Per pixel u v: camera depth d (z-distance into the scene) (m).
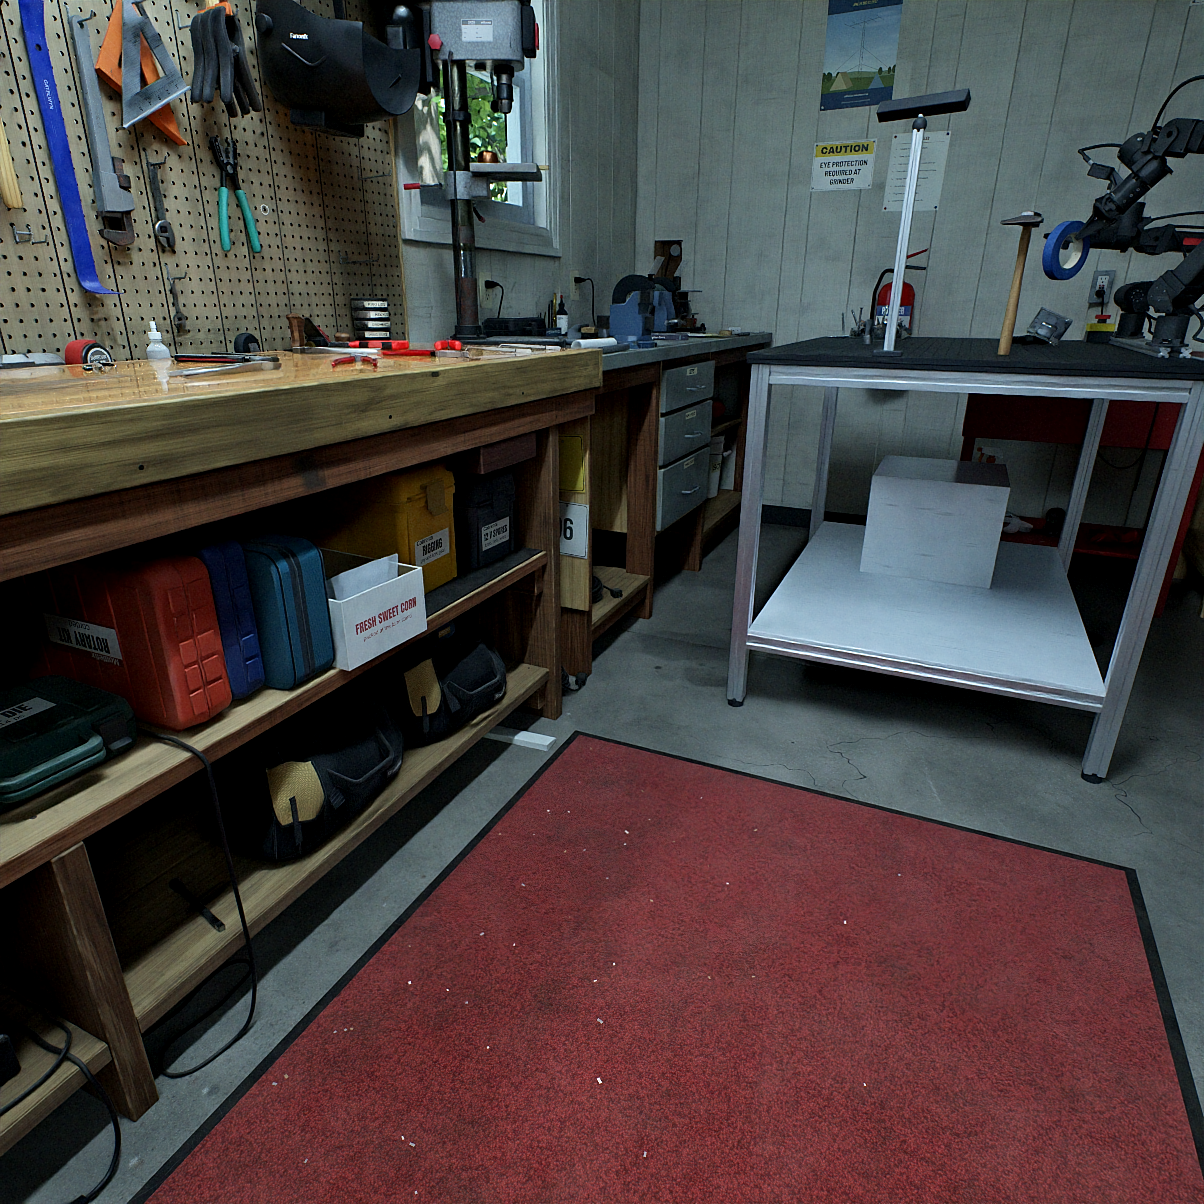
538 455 1.774
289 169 1.791
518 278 2.793
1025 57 2.839
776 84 3.199
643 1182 0.955
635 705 2.096
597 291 3.384
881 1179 0.959
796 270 3.401
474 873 1.469
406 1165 0.972
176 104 1.525
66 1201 0.936
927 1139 1.006
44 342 1.377
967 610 2.131
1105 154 2.834
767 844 1.552
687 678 2.248
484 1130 1.014
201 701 1.045
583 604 2.145
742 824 1.611
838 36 3.055
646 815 1.638
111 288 1.468
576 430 1.977
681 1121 1.026
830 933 1.334
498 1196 0.939
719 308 3.593
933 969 1.263
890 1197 0.940
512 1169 0.968
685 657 2.381
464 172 1.982
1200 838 1.585
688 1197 0.939
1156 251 2.063
